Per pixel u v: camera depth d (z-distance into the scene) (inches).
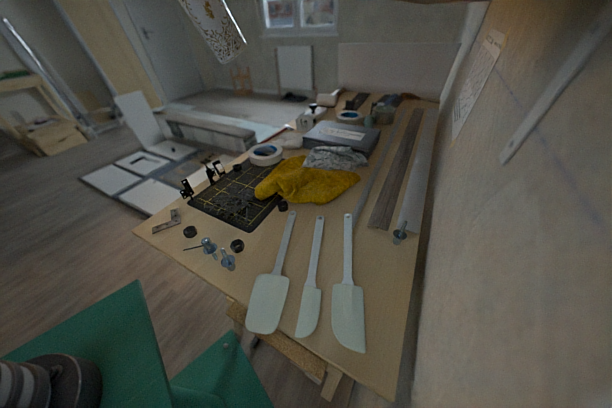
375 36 106.45
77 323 15.19
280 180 17.84
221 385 31.90
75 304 42.97
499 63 13.90
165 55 140.97
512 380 4.74
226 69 164.36
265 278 13.41
